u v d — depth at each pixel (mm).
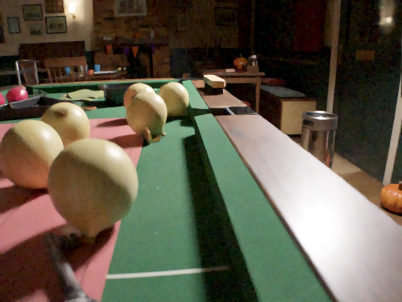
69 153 255
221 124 567
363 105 2403
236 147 434
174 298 211
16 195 356
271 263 194
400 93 1927
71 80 3075
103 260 247
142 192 380
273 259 198
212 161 379
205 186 399
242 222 244
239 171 348
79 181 245
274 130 525
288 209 263
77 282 205
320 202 274
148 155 515
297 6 3039
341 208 262
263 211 261
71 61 2520
